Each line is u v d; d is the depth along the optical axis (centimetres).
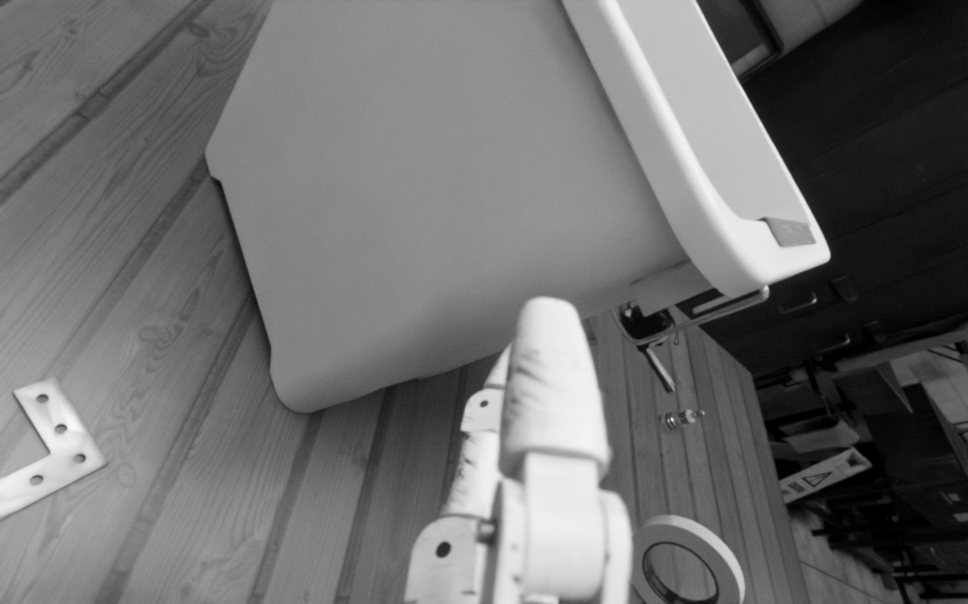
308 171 31.1
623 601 5.2
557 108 19.0
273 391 37.8
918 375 271.4
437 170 23.6
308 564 34.7
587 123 18.3
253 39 50.8
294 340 34.8
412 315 26.1
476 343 27.9
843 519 330.3
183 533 30.5
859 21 128.5
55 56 36.4
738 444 98.4
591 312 36.5
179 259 36.8
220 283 38.3
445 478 45.8
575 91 18.4
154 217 36.8
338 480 38.6
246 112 35.7
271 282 36.1
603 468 6.3
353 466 39.9
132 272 34.3
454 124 22.6
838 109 120.5
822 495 258.2
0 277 29.2
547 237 20.0
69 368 29.8
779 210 35.3
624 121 16.9
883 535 348.1
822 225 133.5
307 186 31.4
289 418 37.9
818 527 329.1
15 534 25.5
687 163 15.8
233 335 37.4
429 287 25.0
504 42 20.3
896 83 112.4
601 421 6.5
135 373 32.0
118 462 29.6
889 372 234.2
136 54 41.0
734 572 51.0
